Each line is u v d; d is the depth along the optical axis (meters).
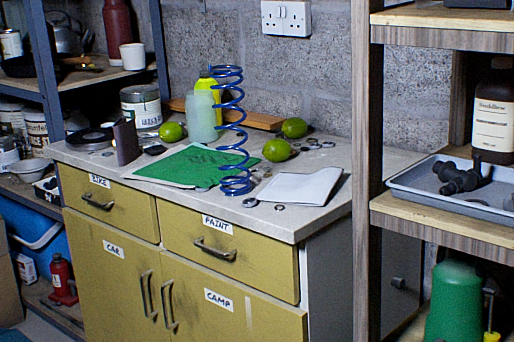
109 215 1.619
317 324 1.268
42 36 1.686
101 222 1.684
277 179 1.362
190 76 1.977
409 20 0.937
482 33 0.868
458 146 1.331
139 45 1.941
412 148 1.501
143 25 2.059
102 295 1.782
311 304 1.237
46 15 2.457
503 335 1.297
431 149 1.467
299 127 1.606
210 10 1.827
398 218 1.063
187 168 1.452
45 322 2.331
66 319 2.162
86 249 1.763
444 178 1.132
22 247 2.480
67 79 1.838
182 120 1.867
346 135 1.626
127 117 1.773
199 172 1.423
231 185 1.360
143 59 1.913
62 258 2.265
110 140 1.657
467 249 0.989
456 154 1.287
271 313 1.282
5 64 1.974
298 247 1.206
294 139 1.633
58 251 2.375
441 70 1.389
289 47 1.666
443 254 1.190
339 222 1.250
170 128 1.633
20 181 2.147
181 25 1.933
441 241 1.018
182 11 1.910
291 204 1.246
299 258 1.204
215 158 1.514
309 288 1.220
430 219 1.019
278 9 1.606
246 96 1.834
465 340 1.169
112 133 1.711
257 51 1.749
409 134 1.495
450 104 1.321
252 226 1.208
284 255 1.204
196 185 1.339
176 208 1.403
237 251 1.300
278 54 1.700
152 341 1.664
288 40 1.661
